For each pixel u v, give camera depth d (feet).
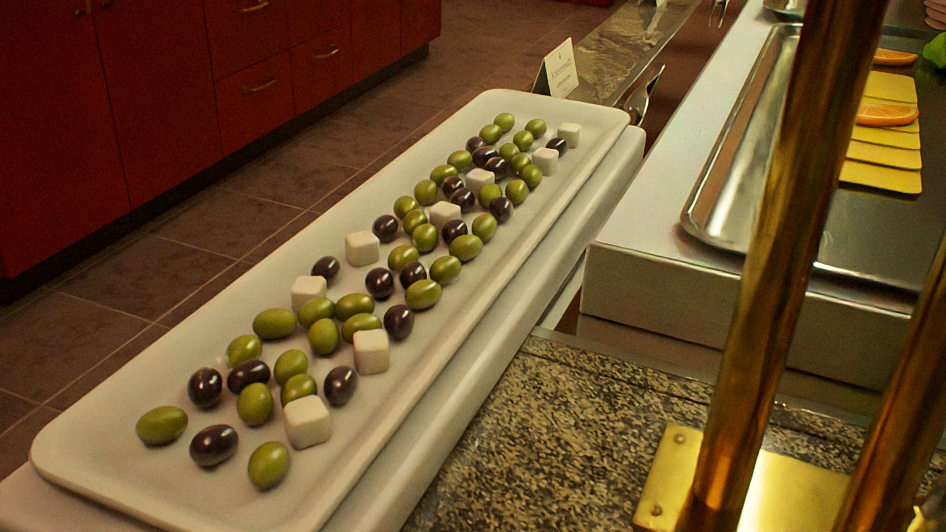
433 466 1.245
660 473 1.281
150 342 6.376
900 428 1.048
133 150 7.313
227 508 1.068
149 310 6.738
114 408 1.187
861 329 1.449
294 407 1.165
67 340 6.360
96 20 6.612
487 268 1.596
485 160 1.958
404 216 1.683
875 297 1.456
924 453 1.056
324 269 1.500
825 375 1.519
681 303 1.568
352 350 1.362
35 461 1.068
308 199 8.517
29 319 6.573
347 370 1.238
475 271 1.586
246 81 8.536
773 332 1.057
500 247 1.668
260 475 1.070
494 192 1.781
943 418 1.028
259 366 1.245
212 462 1.113
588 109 2.256
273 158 9.346
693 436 1.354
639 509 1.217
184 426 1.159
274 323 1.351
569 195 1.784
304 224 8.062
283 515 1.058
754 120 2.163
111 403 1.188
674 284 1.555
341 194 8.641
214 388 1.212
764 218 1.001
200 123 8.039
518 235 1.703
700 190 1.708
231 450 1.127
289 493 1.094
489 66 12.443
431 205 1.814
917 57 2.633
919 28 2.800
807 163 0.938
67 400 5.779
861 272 1.448
